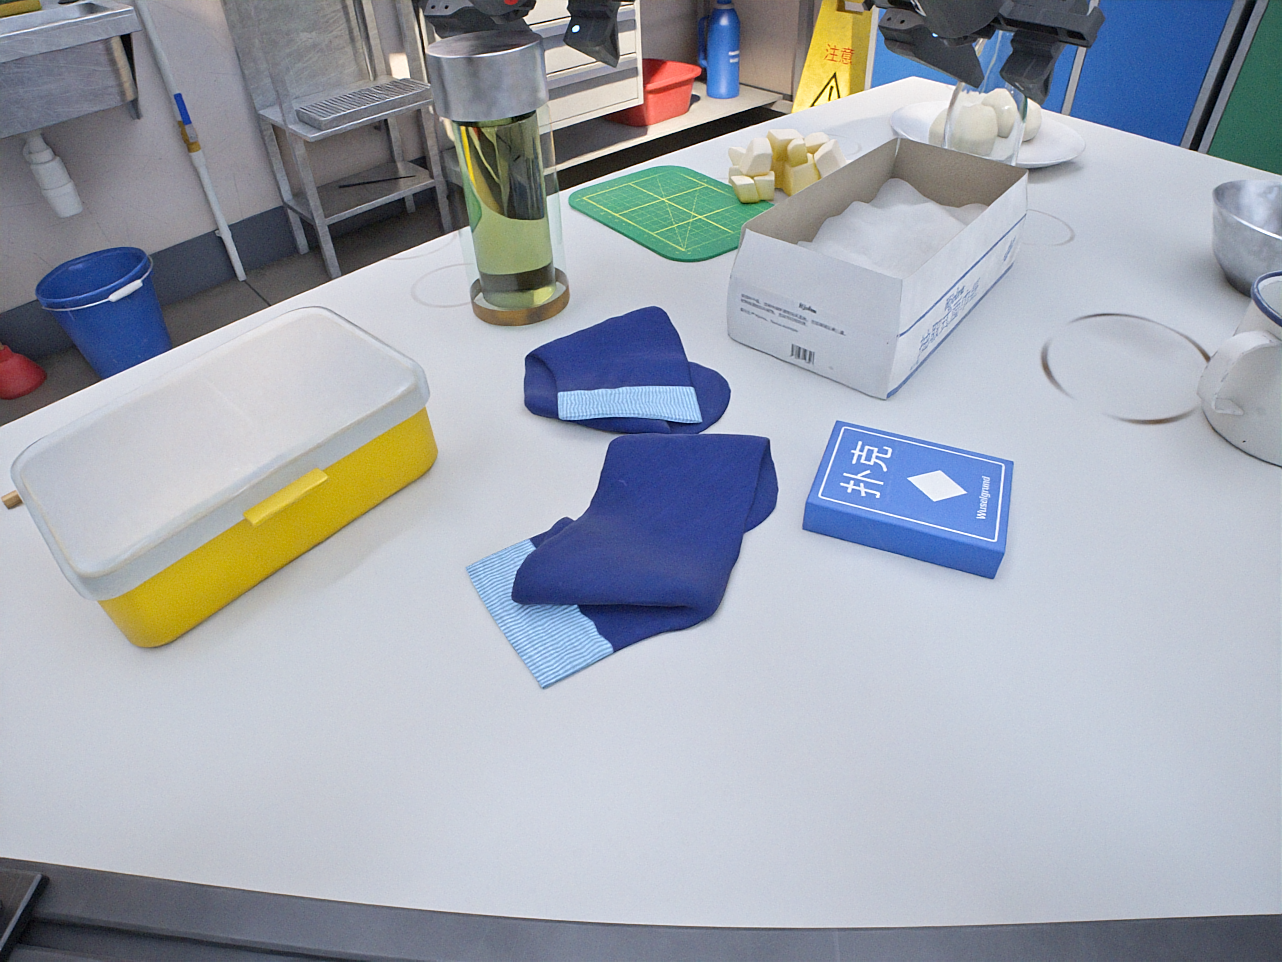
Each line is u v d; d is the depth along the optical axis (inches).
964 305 19.02
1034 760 10.75
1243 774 10.27
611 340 18.86
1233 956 7.25
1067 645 12.20
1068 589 13.06
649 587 12.78
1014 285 21.08
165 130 75.29
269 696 12.13
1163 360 18.18
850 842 10.08
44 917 8.08
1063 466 15.43
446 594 13.64
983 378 17.79
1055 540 13.93
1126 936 7.50
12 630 13.23
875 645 12.46
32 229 71.20
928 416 16.80
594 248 23.46
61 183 63.29
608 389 17.49
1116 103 64.00
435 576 13.96
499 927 8.01
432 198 101.34
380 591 13.73
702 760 11.12
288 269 88.82
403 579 13.93
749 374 18.20
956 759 10.87
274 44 68.89
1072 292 20.76
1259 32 53.43
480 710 11.88
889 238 20.20
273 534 13.57
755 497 14.99
